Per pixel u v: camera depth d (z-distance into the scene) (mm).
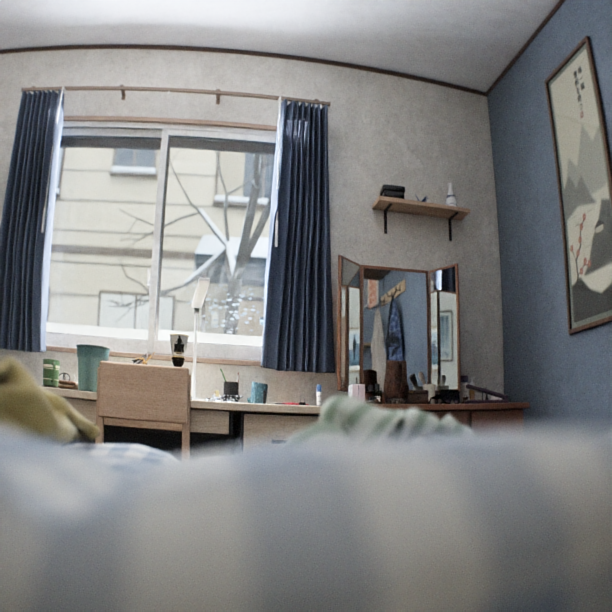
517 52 2917
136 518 166
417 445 216
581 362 2317
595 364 2202
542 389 2656
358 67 3220
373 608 144
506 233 3123
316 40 3019
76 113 2894
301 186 2910
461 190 3225
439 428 818
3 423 616
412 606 147
